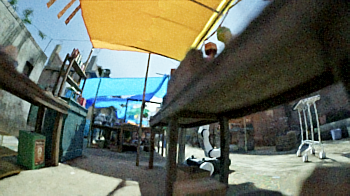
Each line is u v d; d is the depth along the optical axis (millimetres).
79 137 1595
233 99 758
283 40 164
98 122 3325
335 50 114
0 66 218
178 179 1150
